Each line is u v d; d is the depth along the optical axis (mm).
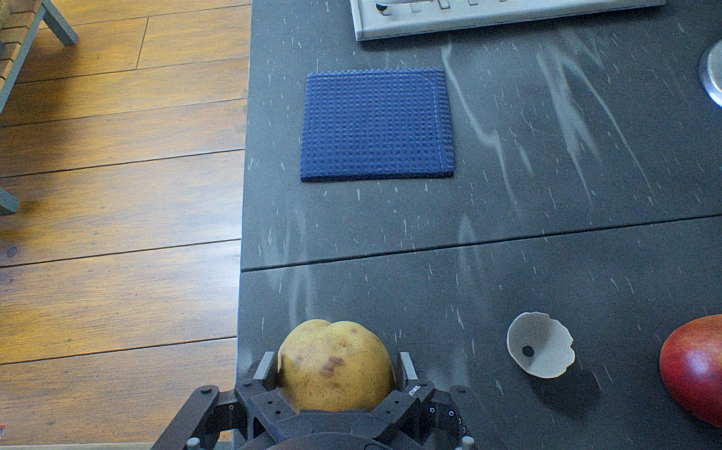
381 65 442
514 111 399
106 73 1841
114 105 1731
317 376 224
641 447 259
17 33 1618
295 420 159
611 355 286
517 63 431
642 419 266
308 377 225
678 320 295
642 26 448
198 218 1433
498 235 336
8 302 1320
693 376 233
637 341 290
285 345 249
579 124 387
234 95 1718
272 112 418
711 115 383
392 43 458
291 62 453
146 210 1462
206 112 1680
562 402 274
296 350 238
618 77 413
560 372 262
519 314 304
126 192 1506
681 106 390
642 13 458
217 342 1218
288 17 492
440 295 314
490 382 282
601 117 389
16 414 1152
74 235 1428
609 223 335
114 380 1182
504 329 299
